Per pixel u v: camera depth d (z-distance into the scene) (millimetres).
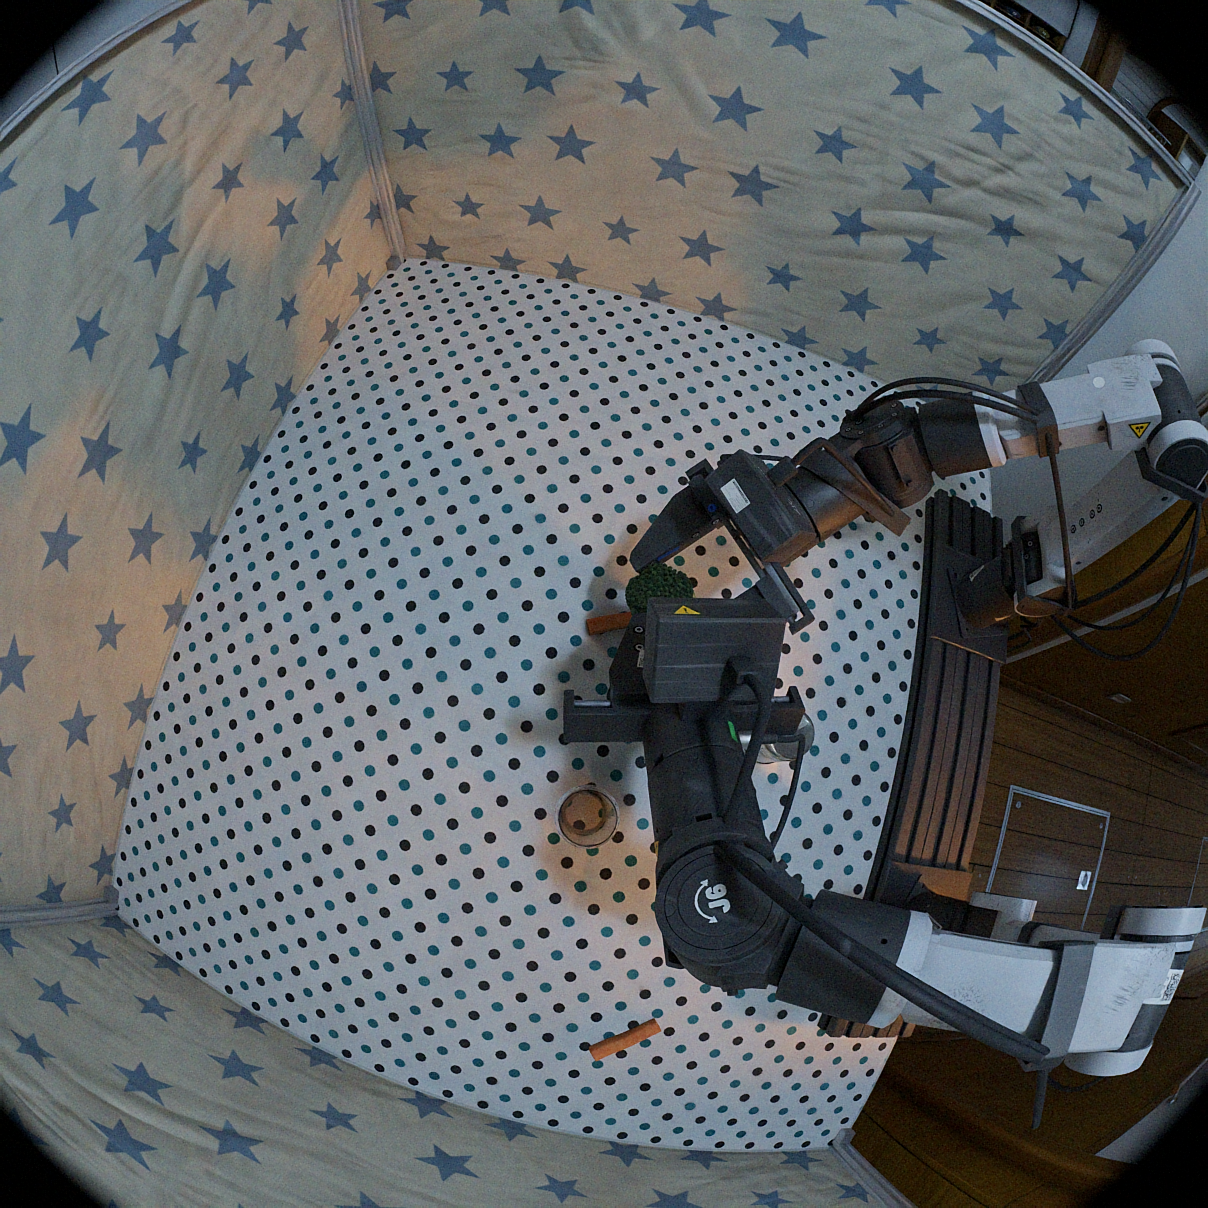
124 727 501
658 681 279
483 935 509
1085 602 411
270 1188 175
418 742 566
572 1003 490
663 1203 307
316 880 512
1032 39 147
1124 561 757
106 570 434
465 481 658
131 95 173
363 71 429
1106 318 419
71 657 399
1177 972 96
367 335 727
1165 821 1214
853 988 177
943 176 403
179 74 206
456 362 714
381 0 317
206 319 459
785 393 727
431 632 602
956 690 570
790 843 552
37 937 278
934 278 542
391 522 638
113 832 483
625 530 649
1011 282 483
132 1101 174
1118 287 368
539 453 674
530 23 364
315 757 553
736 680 263
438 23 364
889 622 634
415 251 770
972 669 579
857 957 139
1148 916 131
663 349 737
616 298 765
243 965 467
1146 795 1249
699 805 266
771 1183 344
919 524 679
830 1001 182
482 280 768
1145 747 1298
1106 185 267
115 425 390
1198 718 957
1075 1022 115
